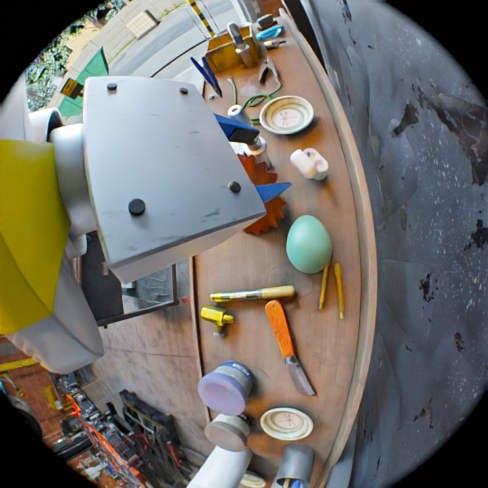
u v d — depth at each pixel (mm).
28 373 1540
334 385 208
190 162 68
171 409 1392
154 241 51
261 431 239
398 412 105
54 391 1936
